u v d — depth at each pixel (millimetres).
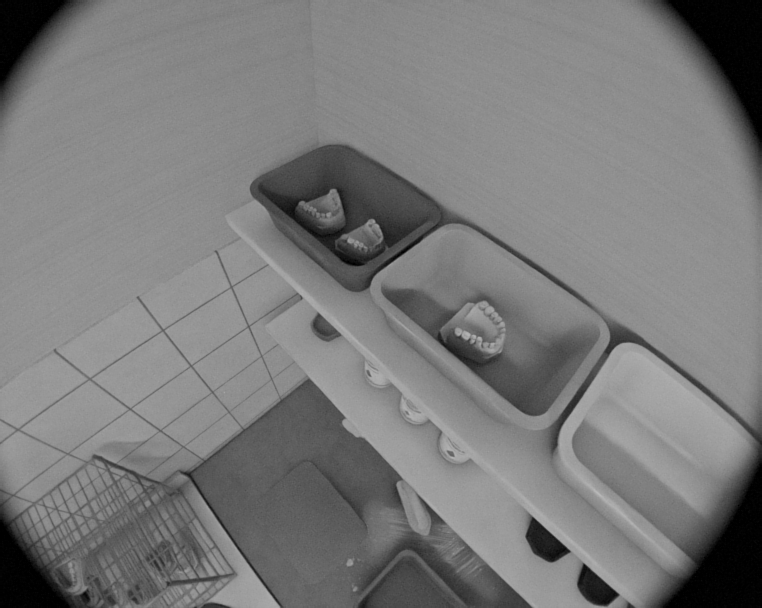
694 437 346
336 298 473
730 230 274
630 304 390
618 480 348
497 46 341
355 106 541
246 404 1077
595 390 334
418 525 986
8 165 344
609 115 303
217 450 1127
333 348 790
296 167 526
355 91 523
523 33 315
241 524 1008
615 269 382
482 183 454
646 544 289
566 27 285
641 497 337
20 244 404
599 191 350
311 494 982
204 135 503
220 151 538
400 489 1048
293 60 525
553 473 355
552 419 317
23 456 576
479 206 478
